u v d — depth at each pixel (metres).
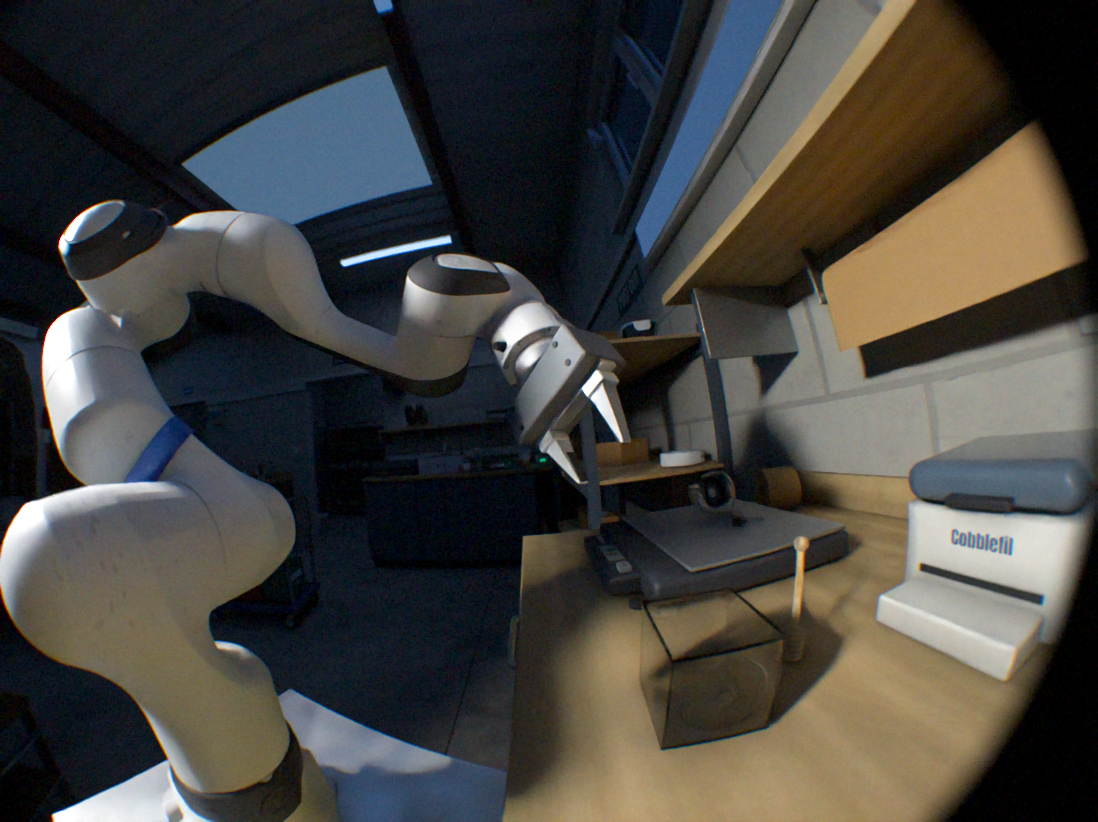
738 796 0.074
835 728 0.082
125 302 0.231
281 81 1.230
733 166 0.589
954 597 0.086
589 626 0.299
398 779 0.239
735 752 0.103
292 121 1.521
